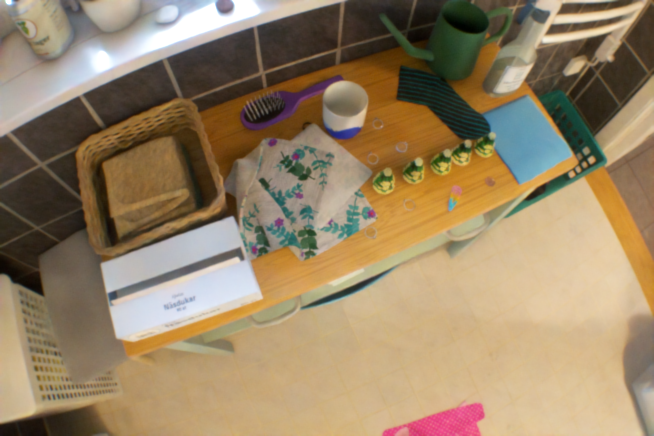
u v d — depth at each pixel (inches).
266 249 25.56
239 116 29.42
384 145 28.75
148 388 48.17
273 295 24.66
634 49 42.80
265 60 27.92
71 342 31.75
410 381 49.71
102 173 27.24
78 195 31.39
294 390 49.06
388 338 51.87
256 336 51.61
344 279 38.06
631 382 48.40
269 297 24.61
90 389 38.71
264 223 25.22
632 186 61.39
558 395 48.41
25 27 15.43
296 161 27.48
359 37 29.71
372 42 30.85
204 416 47.23
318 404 48.46
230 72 27.49
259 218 25.54
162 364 49.55
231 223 23.77
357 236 26.21
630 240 57.25
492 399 48.60
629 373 48.99
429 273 55.27
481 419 47.22
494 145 28.88
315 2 20.02
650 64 41.13
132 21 18.89
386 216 26.76
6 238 30.89
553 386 48.96
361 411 48.18
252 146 28.49
